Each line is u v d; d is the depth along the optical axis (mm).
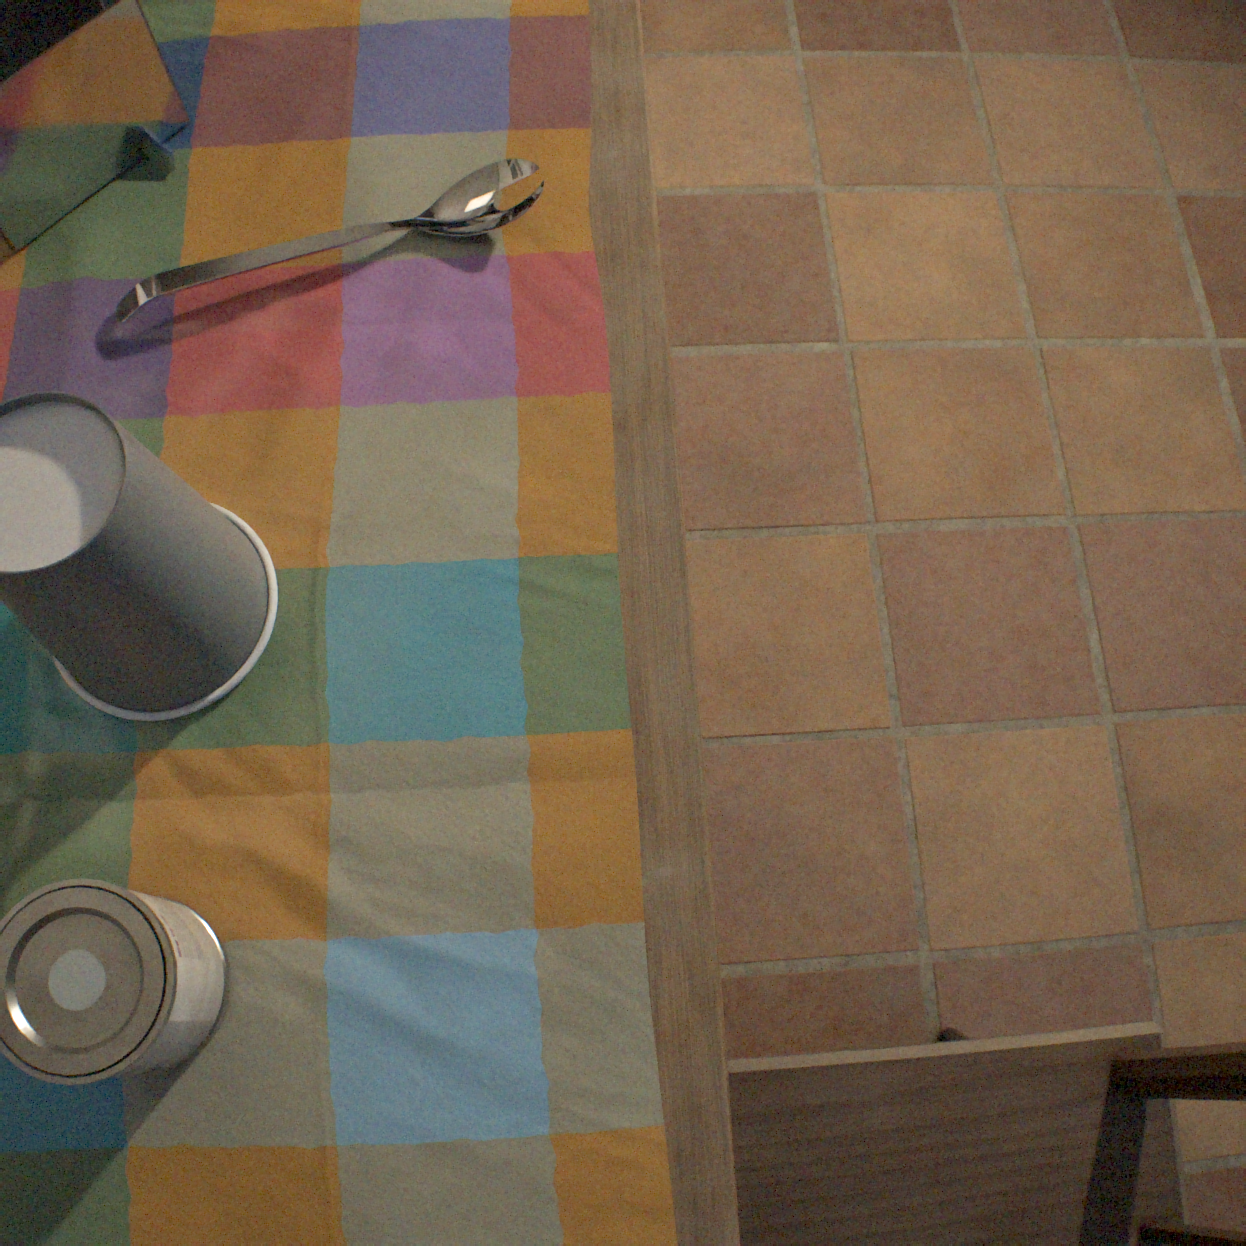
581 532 445
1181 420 1324
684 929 401
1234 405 1334
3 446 334
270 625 426
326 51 517
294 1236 365
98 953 339
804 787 1181
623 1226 369
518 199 493
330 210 490
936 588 1252
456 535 444
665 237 1386
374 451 454
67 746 411
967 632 1237
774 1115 664
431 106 508
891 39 1498
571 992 392
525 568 440
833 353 1339
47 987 335
